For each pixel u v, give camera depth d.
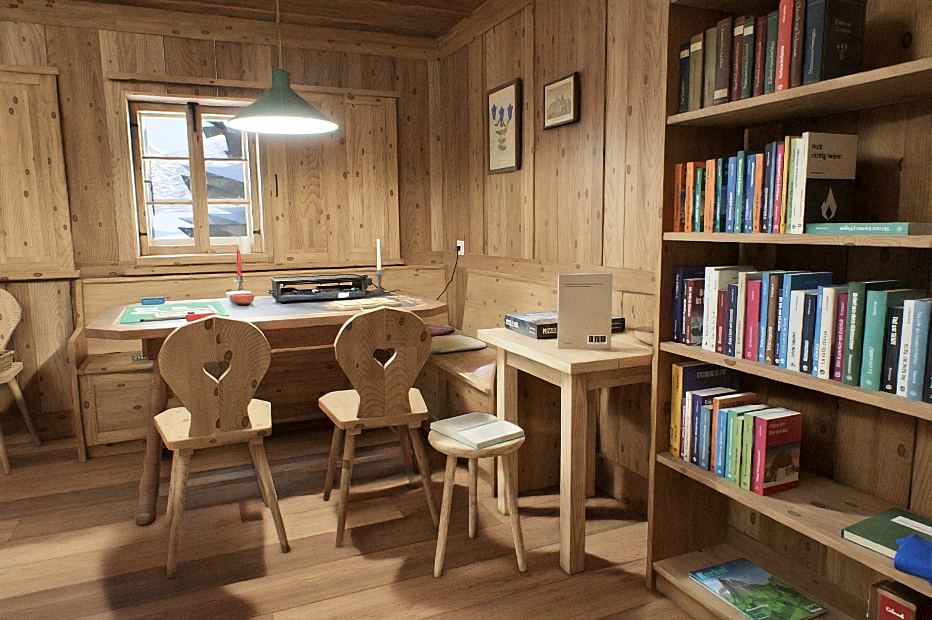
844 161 1.458
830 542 1.386
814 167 1.422
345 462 2.255
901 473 1.529
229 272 3.686
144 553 2.217
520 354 2.147
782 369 1.500
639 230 2.372
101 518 2.489
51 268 3.300
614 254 2.520
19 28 3.155
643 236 2.353
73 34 3.246
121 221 3.427
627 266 2.451
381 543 2.264
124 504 2.612
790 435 1.612
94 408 3.101
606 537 2.286
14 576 2.082
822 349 1.406
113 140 3.366
